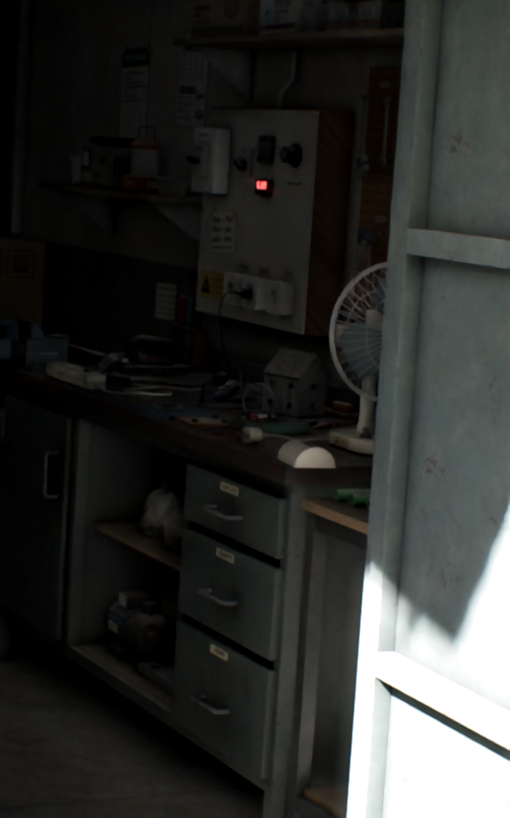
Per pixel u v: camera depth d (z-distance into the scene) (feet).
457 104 10.374
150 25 21.167
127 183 20.226
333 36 16.209
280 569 14.331
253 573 14.615
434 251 10.359
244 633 14.742
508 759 9.901
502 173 9.981
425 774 10.631
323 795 14.078
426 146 10.588
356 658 14.658
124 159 20.544
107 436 17.894
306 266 17.376
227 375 18.665
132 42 21.582
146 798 15.758
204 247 19.165
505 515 9.938
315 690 14.125
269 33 17.439
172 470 18.218
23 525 18.772
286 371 16.692
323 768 14.666
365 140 16.718
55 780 16.054
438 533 10.523
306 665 14.065
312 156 17.280
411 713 10.769
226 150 18.649
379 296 14.763
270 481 14.546
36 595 18.474
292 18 16.976
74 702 18.313
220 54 18.915
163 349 20.872
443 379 10.486
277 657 14.413
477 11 10.202
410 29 10.589
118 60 21.916
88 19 22.670
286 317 17.697
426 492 10.638
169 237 20.743
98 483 17.920
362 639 11.327
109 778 16.192
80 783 16.019
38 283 23.106
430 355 10.608
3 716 17.727
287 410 16.690
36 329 18.755
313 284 17.414
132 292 21.578
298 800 14.168
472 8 10.246
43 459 18.320
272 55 18.725
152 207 21.119
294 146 17.489
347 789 14.246
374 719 10.947
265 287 17.950
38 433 18.431
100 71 22.362
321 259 17.414
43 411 18.321
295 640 14.398
